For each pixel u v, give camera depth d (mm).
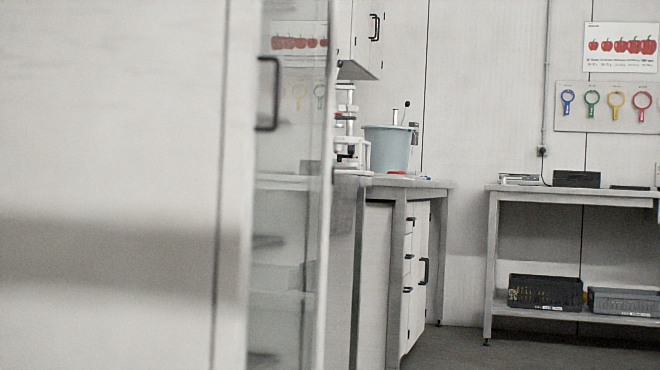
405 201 3336
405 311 3794
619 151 5078
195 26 1432
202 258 1427
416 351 4408
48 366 1487
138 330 1451
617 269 5077
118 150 1461
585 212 5118
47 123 1490
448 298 5291
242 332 1443
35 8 1497
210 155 1425
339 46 4112
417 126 4832
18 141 1502
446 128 5299
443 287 5194
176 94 1439
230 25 1421
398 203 3341
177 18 1439
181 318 1435
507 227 5216
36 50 1496
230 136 1420
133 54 1456
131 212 1455
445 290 5295
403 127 4305
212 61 1425
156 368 1444
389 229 3409
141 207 1451
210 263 1424
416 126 4822
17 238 1502
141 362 1450
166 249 1441
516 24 5211
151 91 1449
